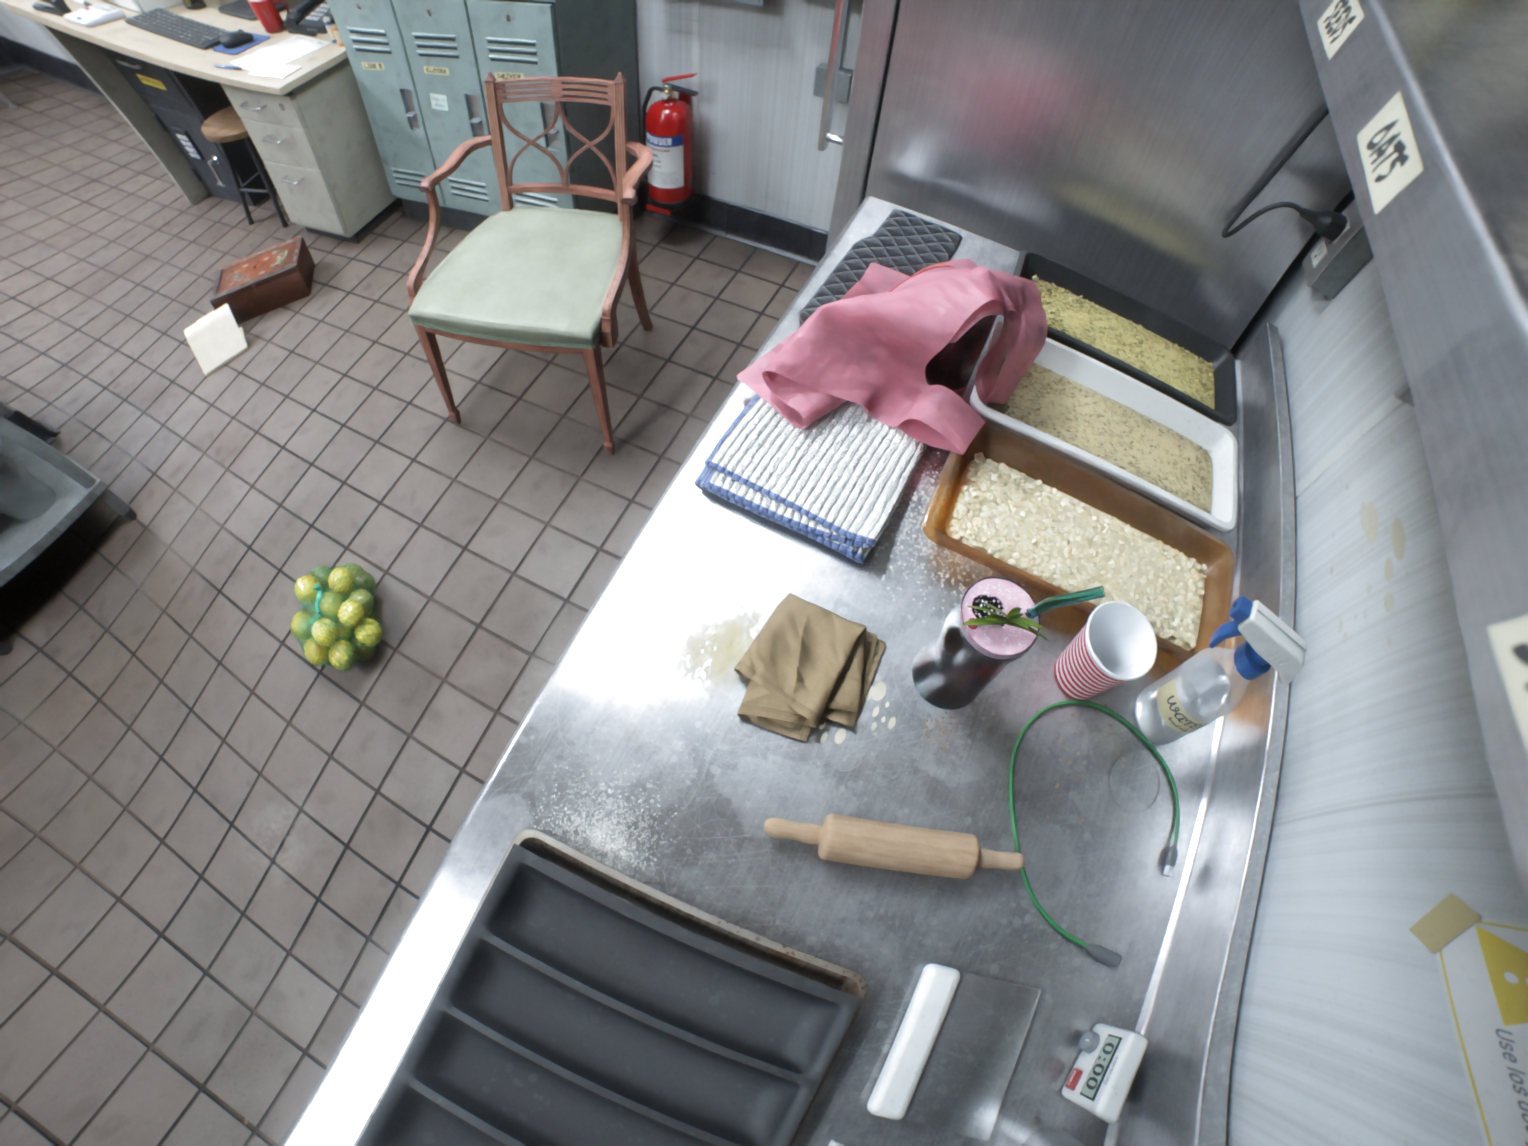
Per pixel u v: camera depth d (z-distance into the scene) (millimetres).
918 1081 477
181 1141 1029
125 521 1700
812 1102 463
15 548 1420
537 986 516
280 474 1806
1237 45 642
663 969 534
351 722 1491
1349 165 265
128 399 1939
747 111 1898
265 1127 1043
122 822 1293
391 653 1578
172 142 2336
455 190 2121
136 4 1873
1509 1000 306
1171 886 575
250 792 1376
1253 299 898
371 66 1729
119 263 2321
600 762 624
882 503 746
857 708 652
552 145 1825
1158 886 576
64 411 1909
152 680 1473
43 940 1169
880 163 1057
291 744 1444
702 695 660
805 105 1804
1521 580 128
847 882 583
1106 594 718
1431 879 357
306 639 1478
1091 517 764
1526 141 212
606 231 1630
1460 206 190
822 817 611
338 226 2192
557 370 2015
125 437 1857
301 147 1874
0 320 2120
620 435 1910
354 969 1214
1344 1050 363
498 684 1563
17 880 1219
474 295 1501
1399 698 435
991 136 923
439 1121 446
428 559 1703
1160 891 574
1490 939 321
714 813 608
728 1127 458
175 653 1517
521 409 1941
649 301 2169
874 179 1090
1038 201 980
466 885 560
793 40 1626
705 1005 520
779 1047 501
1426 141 219
